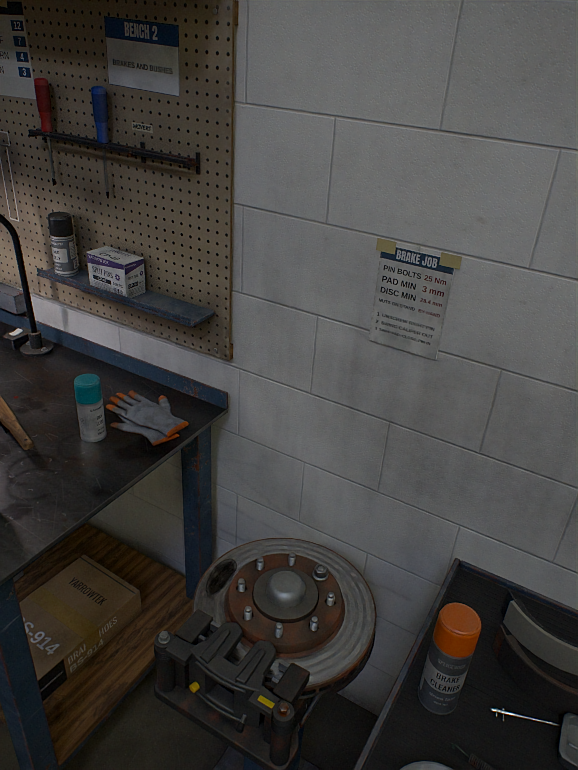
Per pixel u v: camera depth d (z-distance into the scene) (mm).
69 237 1563
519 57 966
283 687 970
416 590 1554
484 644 1146
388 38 1051
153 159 1386
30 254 1744
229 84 1215
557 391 1157
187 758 1709
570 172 996
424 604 1560
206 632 1069
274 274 1373
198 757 1713
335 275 1296
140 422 1482
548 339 1126
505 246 1096
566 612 1218
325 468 1538
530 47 954
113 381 1678
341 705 1870
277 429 1567
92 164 1485
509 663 1083
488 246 1111
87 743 1727
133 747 1725
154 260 1512
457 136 1061
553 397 1166
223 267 1413
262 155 1266
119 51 1312
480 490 1334
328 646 1071
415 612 1588
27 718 1312
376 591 1629
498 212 1078
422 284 1199
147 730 1768
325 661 1045
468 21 981
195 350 1598
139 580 1948
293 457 1579
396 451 1405
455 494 1372
